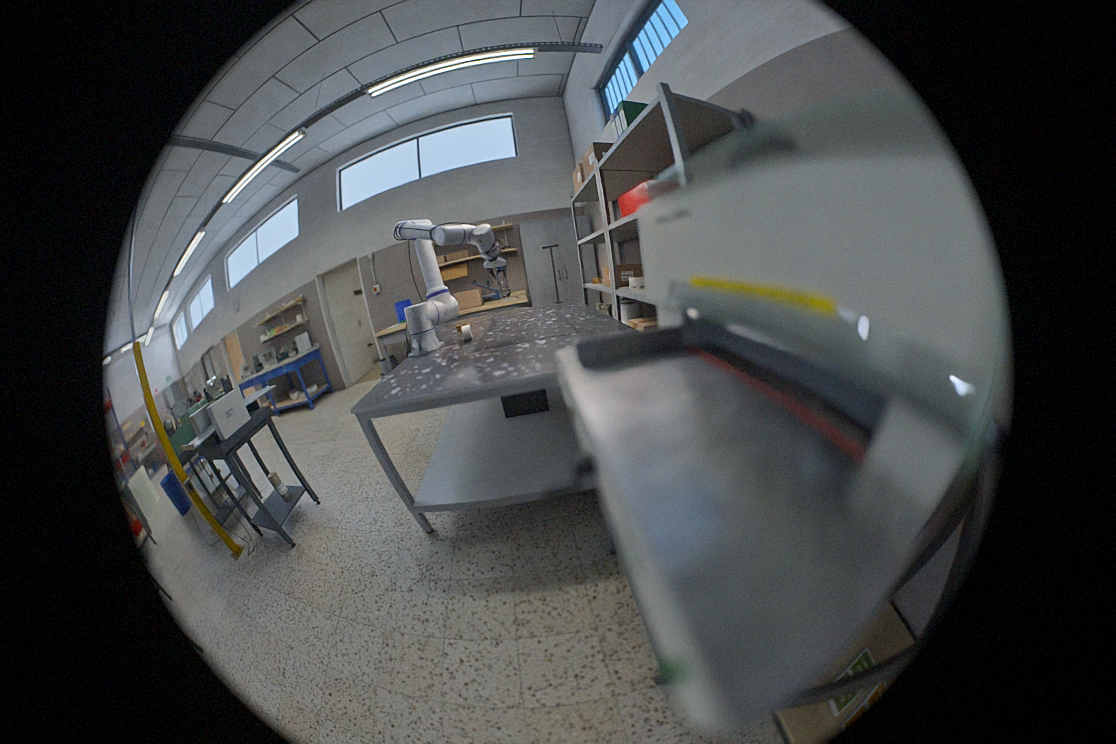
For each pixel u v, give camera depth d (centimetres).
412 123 237.9
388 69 108.1
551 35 119.1
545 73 194.9
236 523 79.9
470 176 293.6
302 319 314.2
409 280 334.4
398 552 101.2
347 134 189.7
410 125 238.7
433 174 282.0
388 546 104.0
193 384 251.4
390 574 87.8
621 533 25.8
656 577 15.8
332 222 271.6
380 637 54.9
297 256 273.2
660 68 79.1
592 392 43.7
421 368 119.2
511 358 111.0
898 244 6.8
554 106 262.9
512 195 314.2
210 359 267.9
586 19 92.2
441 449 149.3
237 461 100.6
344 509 126.1
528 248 305.8
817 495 15.4
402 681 38.3
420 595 79.8
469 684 44.0
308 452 191.6
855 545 8.8
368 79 108.1
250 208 178.7
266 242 246.2
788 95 30.4
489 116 259.3
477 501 108.9
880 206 7.1
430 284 151.7
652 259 56.9
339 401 320.2
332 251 289.6
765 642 6.9
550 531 114.1
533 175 306.6
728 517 17.6
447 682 43.2
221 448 54.3
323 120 130.9
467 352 132.3
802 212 17.1
